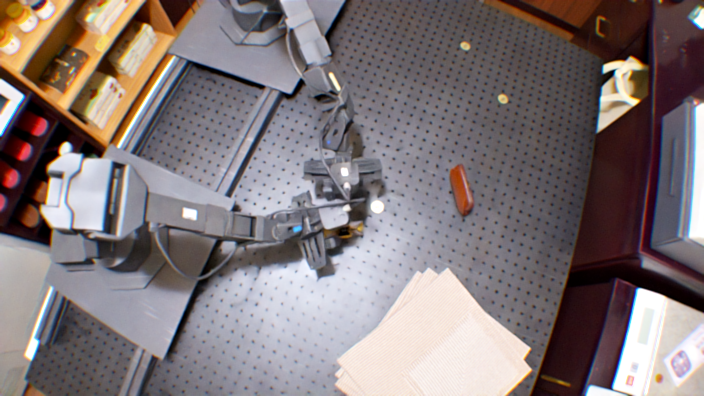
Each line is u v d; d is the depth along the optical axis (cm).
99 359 75.2
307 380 75.9
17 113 101.7
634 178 78.5
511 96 94.3
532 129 92.0
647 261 67.6
